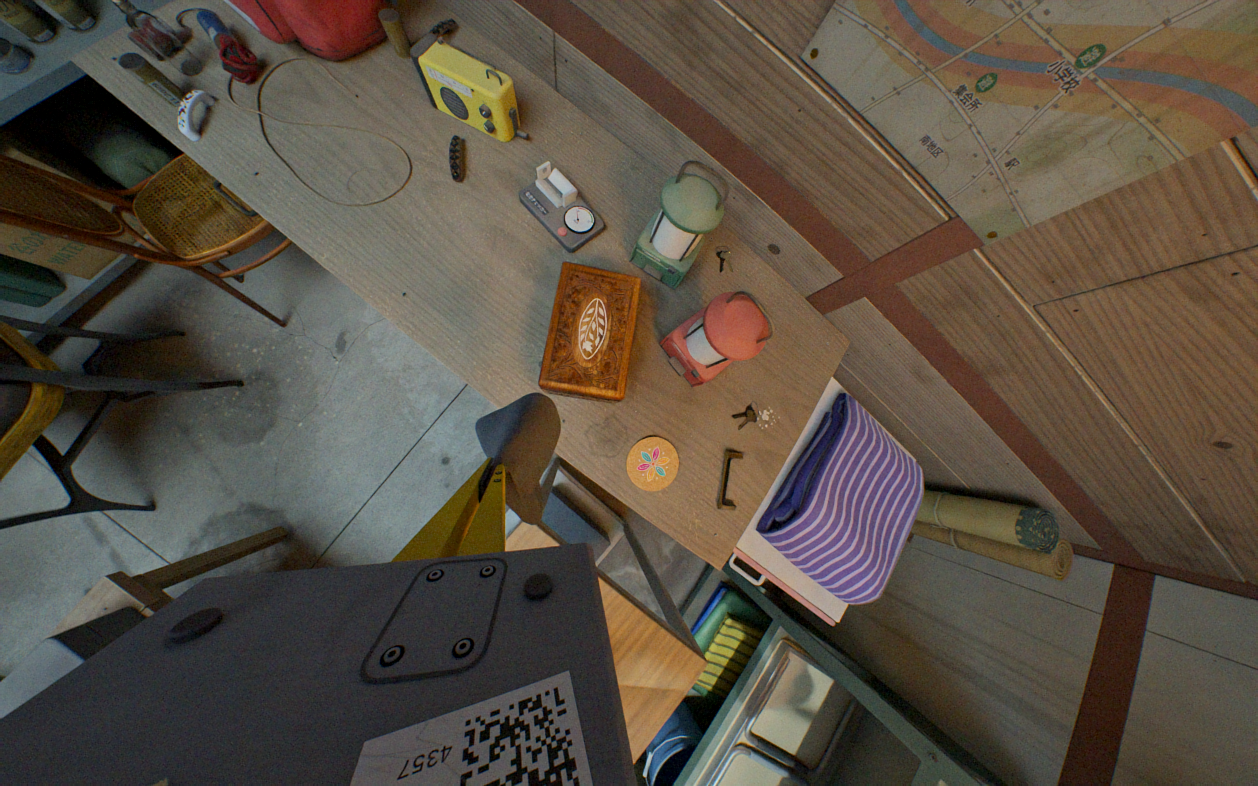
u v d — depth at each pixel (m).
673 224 0.416
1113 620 0.578
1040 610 0.682
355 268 0.464
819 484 0.599
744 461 0.558
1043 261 0.336
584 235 0.528
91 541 0.879
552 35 0.494
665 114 0.497
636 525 1.281
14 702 0.439
